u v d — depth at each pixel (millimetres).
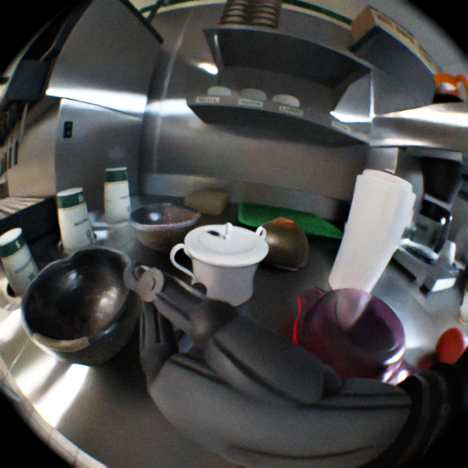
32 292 57
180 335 90
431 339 108
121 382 76
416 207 417
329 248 402
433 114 154
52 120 160
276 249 274
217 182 678
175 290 55
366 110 527
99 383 64
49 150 194
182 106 574
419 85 280
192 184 682
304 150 646
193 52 447
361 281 198
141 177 666
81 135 271
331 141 540
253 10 200
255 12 210
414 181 379
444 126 133
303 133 545
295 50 315
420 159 289
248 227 459
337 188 704
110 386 68
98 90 247
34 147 176
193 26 358
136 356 106
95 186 400
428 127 192
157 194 700
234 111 428
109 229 321
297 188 716
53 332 61
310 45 266
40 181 224
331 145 602
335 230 513
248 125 584
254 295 218
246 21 230
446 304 168
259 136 632
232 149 657
